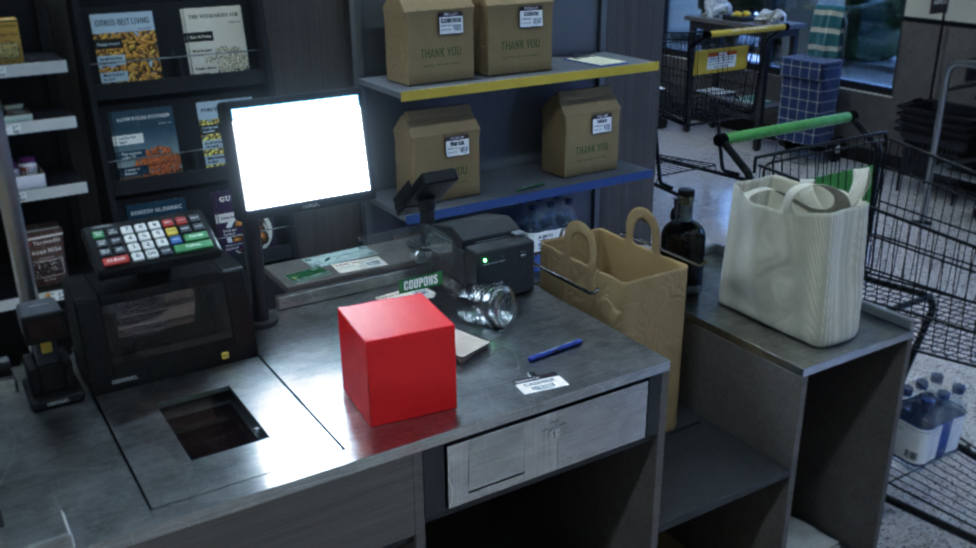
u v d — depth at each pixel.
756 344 2.091
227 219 3.465
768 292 2.135
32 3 3.056
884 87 6.148
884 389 2.237
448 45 3.567
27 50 3.090
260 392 1.652
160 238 1.677
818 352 2.052
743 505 2.223
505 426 1.591
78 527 1.300
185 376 1.709
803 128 2.814
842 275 2.052
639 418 1.755
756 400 2.117
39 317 1.526
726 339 2.159
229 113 1.739
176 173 3.305
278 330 1.886
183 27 3.305
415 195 2.138
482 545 2.126
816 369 2.004
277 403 1.616
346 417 1.569
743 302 2.225
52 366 1.606
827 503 2.461
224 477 1.410
